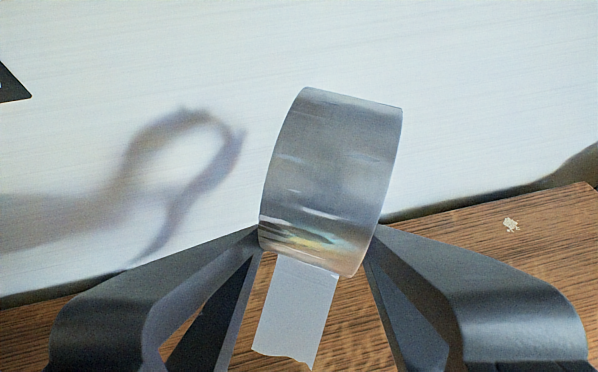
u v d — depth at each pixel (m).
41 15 0.135
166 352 0.261
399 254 0.070
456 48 0.199
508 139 0.301
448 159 0.306
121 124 0.189
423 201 0.370
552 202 0.342
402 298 0.088
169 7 0.143
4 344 0.274
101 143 0.197
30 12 0.133
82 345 0.051
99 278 0.345
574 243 0.307
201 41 0.159
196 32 0.155
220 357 0.080
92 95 0.170
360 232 0.086
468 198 0.392
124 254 0.315
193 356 0.080
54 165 0.203
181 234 0.308
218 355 0.079
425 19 0.177
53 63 0.152
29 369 0.259
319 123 0.090
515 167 0.352
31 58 0.148
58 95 0.165
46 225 0.250
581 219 0.325
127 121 0.188
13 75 0.150
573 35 0.212
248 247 0.104
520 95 0.251
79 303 0.054
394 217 0.389
